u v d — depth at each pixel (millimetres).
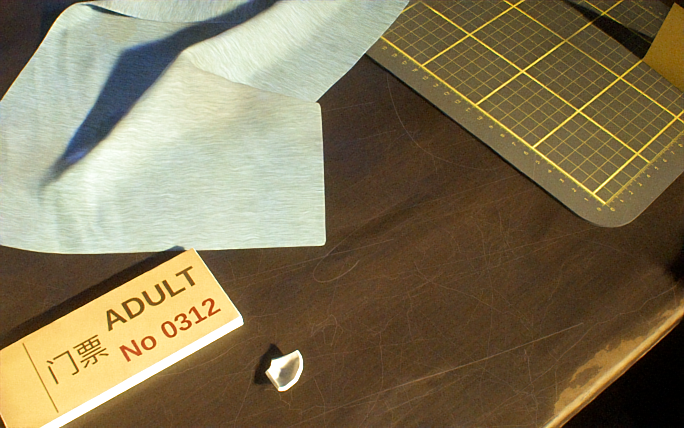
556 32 599
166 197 507
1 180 513
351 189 514
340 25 597
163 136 529
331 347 450
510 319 461
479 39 593
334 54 582
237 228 494
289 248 488
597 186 515
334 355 447
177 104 533
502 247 490
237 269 478
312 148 530
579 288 473
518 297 469
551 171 521
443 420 425
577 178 518
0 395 418
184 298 456
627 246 491
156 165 521
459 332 456
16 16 610
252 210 501
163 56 580
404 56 581
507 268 481
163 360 434
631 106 556
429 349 450
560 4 619
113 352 435
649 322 460
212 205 502
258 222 496
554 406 430
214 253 485
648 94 564
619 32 602
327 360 445
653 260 485
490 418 426
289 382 428
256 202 505
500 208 507
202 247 485
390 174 521
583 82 569
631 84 569
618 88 566
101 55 581
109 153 512
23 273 474
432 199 510
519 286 474
